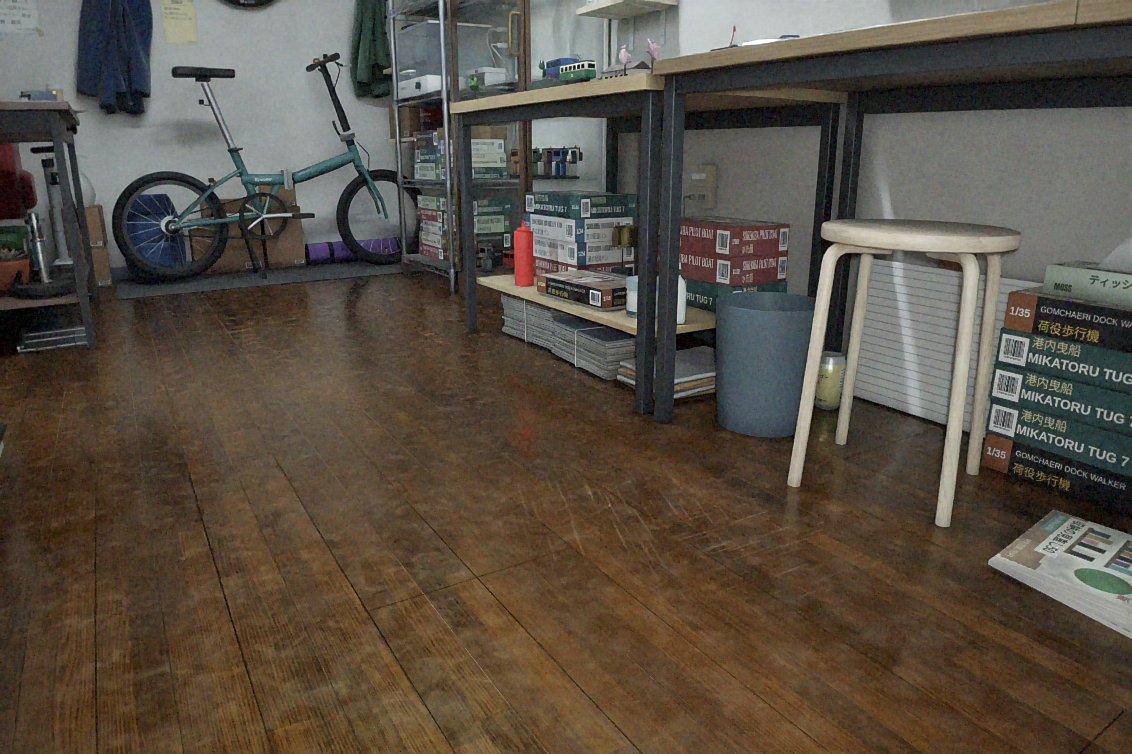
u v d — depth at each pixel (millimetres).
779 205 1936
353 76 3772
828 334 1806
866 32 981
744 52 1172
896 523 1123
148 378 1877
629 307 1720
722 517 1148
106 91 3126
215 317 2605
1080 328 1155
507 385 1814
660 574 991
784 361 1419
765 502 1197
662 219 1446
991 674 784
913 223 1205
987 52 871
